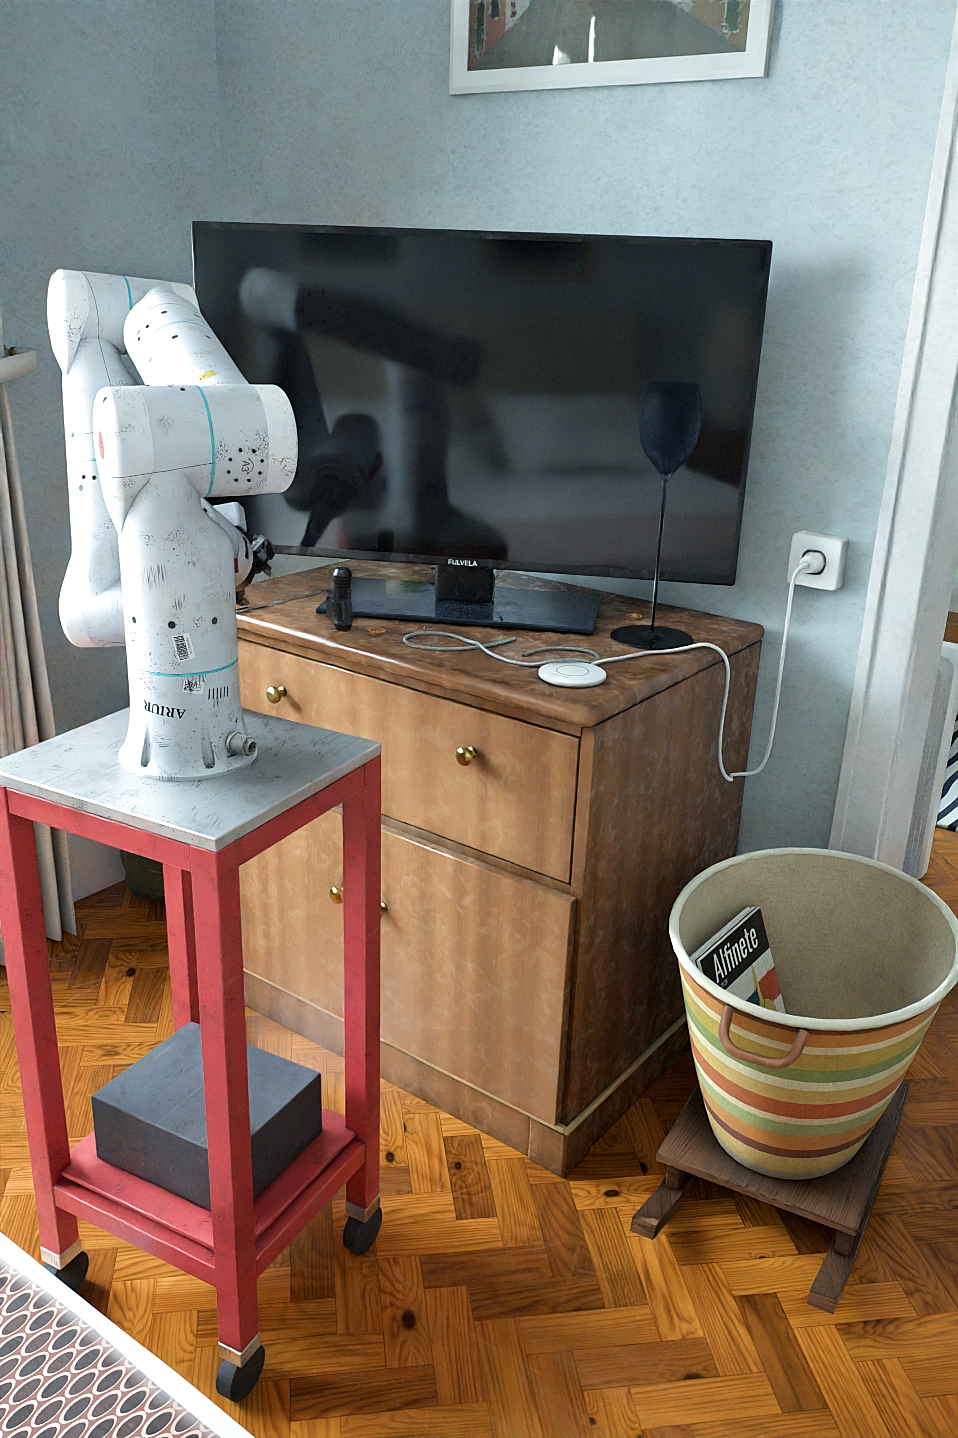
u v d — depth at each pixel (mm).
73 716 2557
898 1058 1638
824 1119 1651
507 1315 1657
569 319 1848
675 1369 1585
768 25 1779
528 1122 1929
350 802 1493
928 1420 1528
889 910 1930
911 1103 2111
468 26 2079
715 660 1894
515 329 1865
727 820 2117
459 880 1844
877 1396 1558
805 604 2006
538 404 1899
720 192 1906
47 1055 1514
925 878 2900
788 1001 2012
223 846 1242
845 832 2057
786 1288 1718
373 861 1527
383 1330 1627
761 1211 1857
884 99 1728
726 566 1944
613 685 1707
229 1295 1454
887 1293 1716
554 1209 1846
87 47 2222
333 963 2082
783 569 2013
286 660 1975
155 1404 876
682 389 1859
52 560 2424
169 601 1300
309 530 2029
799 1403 1544
